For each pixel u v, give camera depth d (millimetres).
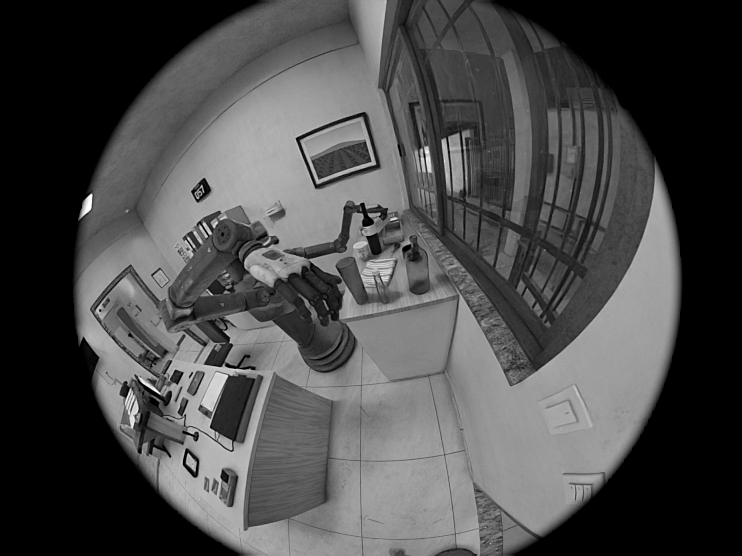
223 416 456
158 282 1396
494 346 317
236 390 574
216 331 1256
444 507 394
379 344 769
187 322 328
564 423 101
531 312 295
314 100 847
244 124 848
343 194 1422
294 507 327
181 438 312
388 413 994
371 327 668
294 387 810
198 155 879
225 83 487
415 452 737
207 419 474
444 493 473
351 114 964
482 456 410
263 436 473
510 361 276
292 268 278
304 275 294
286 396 723
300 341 1293
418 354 877
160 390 600
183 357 1994
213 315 458
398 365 972
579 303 156
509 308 364
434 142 513
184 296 260
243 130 883
